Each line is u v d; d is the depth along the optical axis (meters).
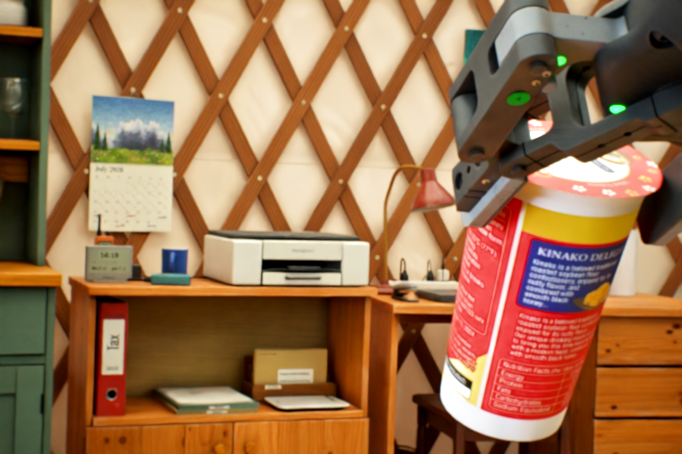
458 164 0.449
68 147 3.957
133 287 3.588
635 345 4.122
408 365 4.623
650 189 0.459
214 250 3.883
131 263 3.711
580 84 0.417
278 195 4.387
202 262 4.222
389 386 3.932
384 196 4.557
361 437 3.860
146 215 4.099
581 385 4.195
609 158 0.480
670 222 0.467
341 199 4.462
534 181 0.447
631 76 0.379
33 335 2.941
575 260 0.460
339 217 4.492
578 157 0.406
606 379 4.101
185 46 4.196
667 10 0.356
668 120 0.386
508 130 0.397
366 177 4.527
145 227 4.099
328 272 3.802
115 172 4.033
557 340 0.477
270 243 3.733
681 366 4.361
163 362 3.983
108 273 3.692
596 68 0.380
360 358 3.894
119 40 4.069
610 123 0.393
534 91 0.379
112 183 4.029
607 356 4.099
